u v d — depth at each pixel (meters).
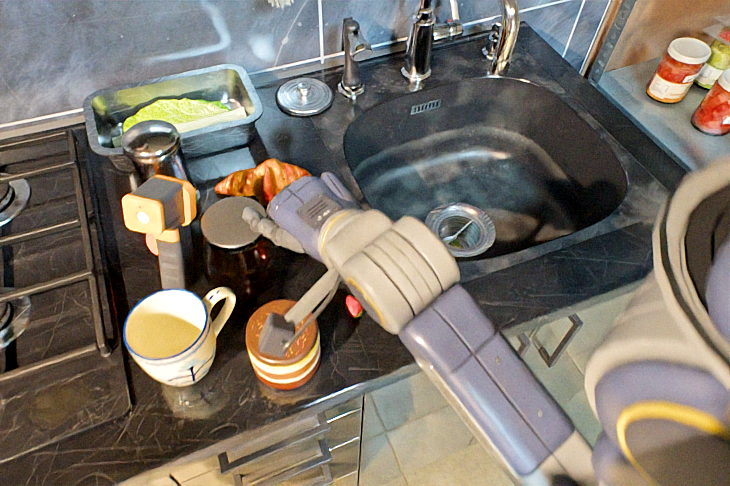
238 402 0.669
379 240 0.401
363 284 0.379
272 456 0.863
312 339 0.638
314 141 0.951
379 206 1.125
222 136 0.903
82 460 0.629
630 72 1.426
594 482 0.385
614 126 0.986
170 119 0.945
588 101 1.028
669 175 0.915
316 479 1.065
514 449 0.383
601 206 0.987
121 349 0.701
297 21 0.989
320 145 0.946
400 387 0.858
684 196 0.210
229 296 0.663
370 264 0.385
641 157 0.940
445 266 0.388
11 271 0.769
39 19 0.830
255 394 0.675
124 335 0.604
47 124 0.954
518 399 0.388
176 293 0.645
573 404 1.576
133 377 0.687
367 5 1.020
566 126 1.040
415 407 0.969
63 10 0.832
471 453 1.488
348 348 0.714
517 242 1.079
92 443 0.640
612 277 0.790
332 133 0.966
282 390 0.679
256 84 1.043
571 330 0.875
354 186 0.889
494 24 1.059
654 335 0.203
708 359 0.167
